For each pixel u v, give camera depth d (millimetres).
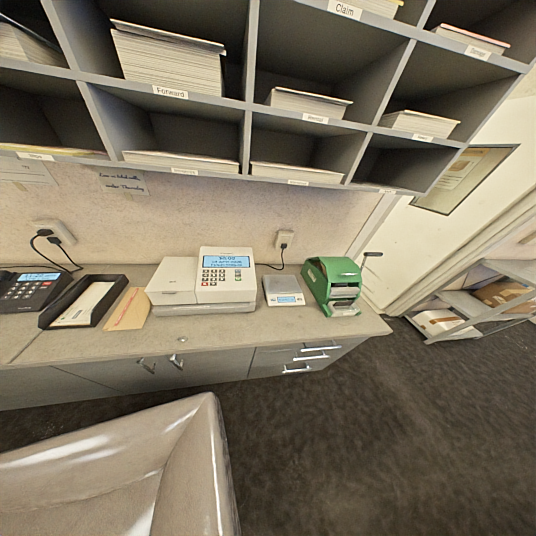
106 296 621
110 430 490
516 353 1660
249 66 280
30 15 351
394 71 310
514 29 341
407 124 375
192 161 372
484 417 1178
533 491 915
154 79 281
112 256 832
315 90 499
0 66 249
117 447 476
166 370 765
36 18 358
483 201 1152
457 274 1400
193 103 319
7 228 671
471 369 1468
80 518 483
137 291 714
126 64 267
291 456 926
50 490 430
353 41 305
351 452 964
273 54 377
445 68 348
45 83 313
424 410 1174
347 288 718
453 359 1530
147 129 476
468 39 295
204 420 530
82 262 834
